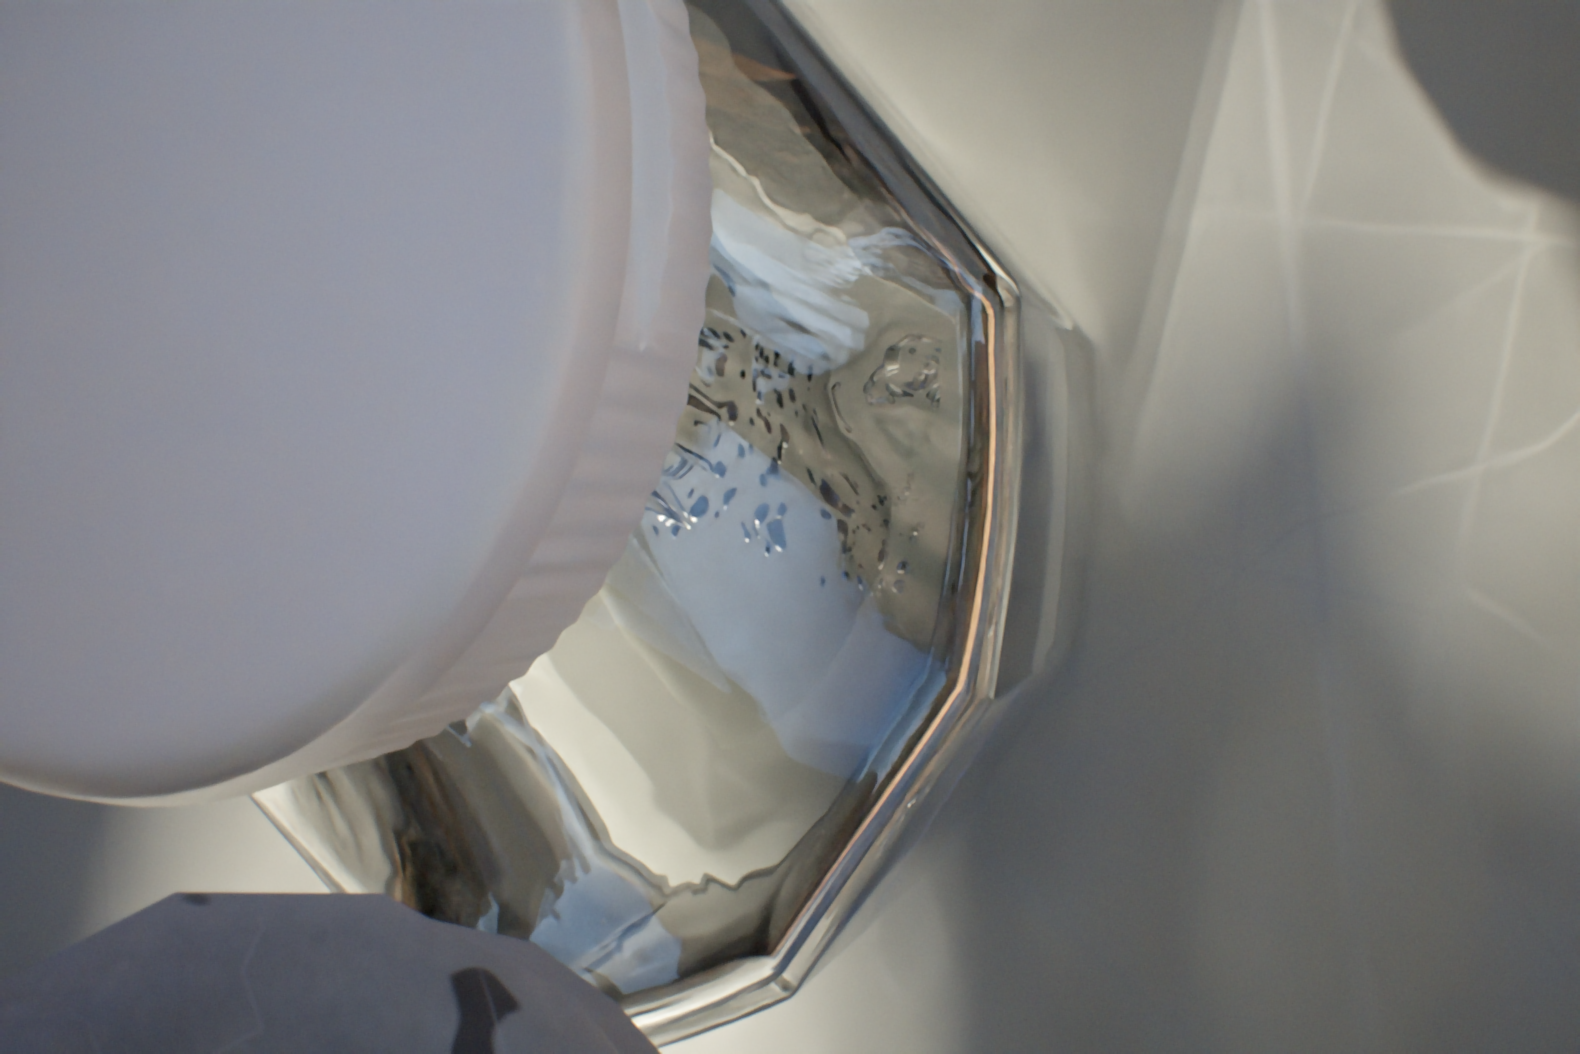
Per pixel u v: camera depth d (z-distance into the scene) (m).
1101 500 0.184
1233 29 0.183
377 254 0.103
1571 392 0.182
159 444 0.103
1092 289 0.184
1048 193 0.184
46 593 0.104
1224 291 0.183
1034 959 0.184
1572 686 0.182
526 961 0.101
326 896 0.093
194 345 0.103
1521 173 0.182
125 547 0.104
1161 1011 0.184
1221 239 0.183
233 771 0.104
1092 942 0.184
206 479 0.103
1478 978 0.182
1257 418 0.183
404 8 0.103
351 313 0.103
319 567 0.103
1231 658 0.183
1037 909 0.184
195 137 0.103
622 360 0.110
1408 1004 0.183
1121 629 0.184
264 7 0.103
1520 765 0.182
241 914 0.093
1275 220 0.183
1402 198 0.183
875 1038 0.185
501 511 0.103
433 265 0.103
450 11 0.103
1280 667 0.183
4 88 0.104
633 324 0.112
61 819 0.189
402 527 0.103
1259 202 0.183
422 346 0.103
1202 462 0.184
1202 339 0.184
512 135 0.102
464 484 0.103
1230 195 0.183
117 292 0.104
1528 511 0.182
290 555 0.103
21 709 0.104
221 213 0.103
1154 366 0.184
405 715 0.109
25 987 0.092
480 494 0.103
